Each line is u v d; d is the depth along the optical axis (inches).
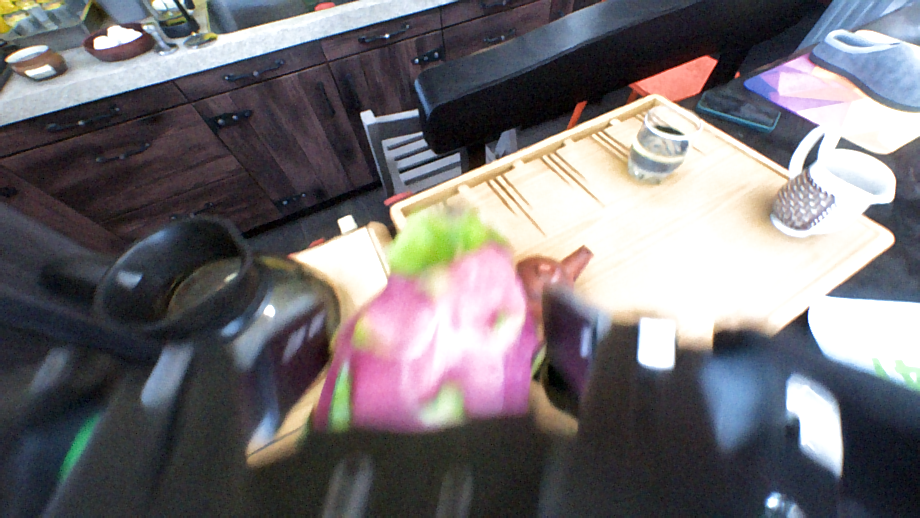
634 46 24.80
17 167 35.24
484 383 3.42
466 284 3.30
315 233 58.02
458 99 20.85
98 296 8.44
